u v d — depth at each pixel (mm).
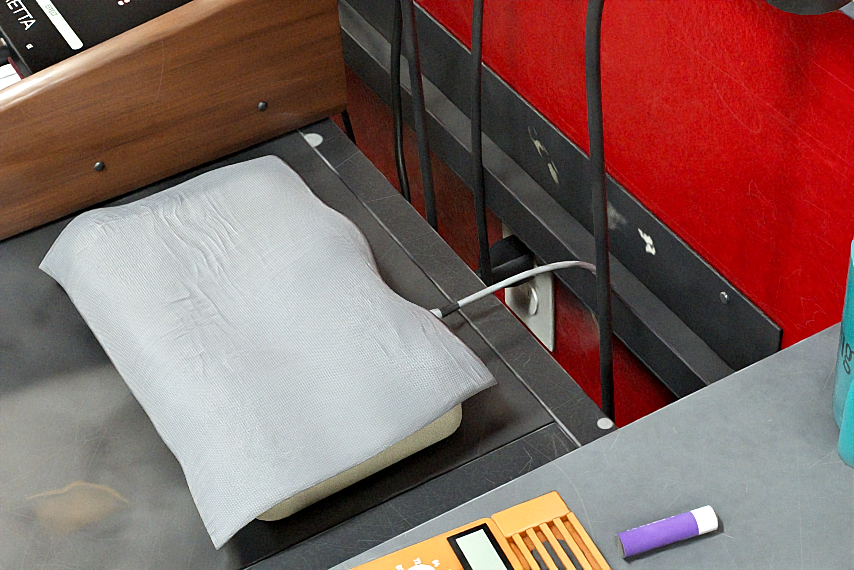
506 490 685
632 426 709
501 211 1102
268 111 993
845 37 766
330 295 812
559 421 812
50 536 776
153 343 811
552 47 1042
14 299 911
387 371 774
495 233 1247
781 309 912
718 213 934
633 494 679
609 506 675
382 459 785
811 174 834
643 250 1029
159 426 793
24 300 909
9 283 922
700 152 926
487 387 782
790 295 898
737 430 703
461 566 626
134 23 941
